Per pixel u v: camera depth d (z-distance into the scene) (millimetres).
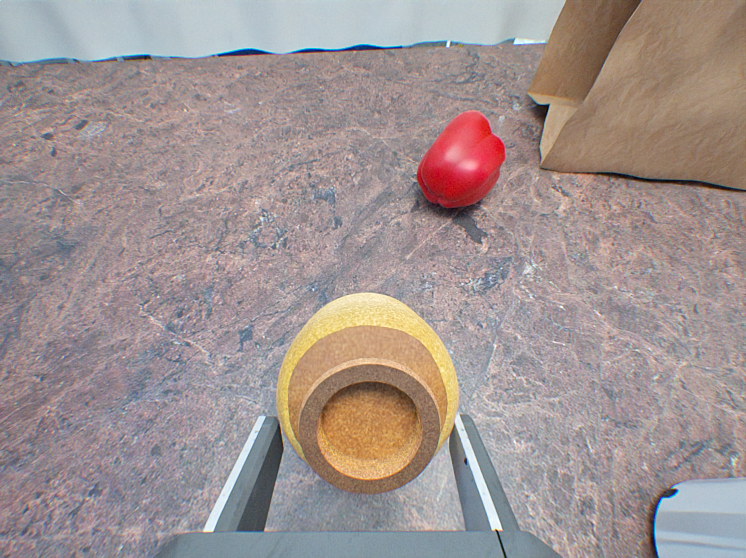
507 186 391
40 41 461
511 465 242
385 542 89
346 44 532
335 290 309
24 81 448
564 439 253
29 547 206
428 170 327
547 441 251
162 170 376
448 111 461
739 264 348
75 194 352
